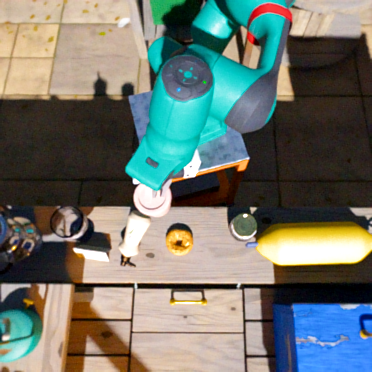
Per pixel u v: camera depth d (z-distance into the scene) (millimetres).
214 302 1184
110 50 2370
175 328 1157
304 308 888
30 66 2326
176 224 1107
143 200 750
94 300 1187
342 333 868
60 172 2069
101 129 2166
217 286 1277
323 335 866
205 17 858
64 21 2456
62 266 1064
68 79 2292
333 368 841
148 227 1104
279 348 1070
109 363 1122
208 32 864
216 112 531
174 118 454
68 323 912
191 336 1148
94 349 1137
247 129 533
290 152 2111
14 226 961
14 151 2117
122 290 1198
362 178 2052
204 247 1083
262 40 603
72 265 1065
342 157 2098
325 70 2311
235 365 1119
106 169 2076
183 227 1104
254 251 1078
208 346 1138
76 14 2477
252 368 1116
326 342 861
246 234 1002
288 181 2052
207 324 1161
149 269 1060
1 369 862
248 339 1146
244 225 1011
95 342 1144
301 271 1057
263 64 546
